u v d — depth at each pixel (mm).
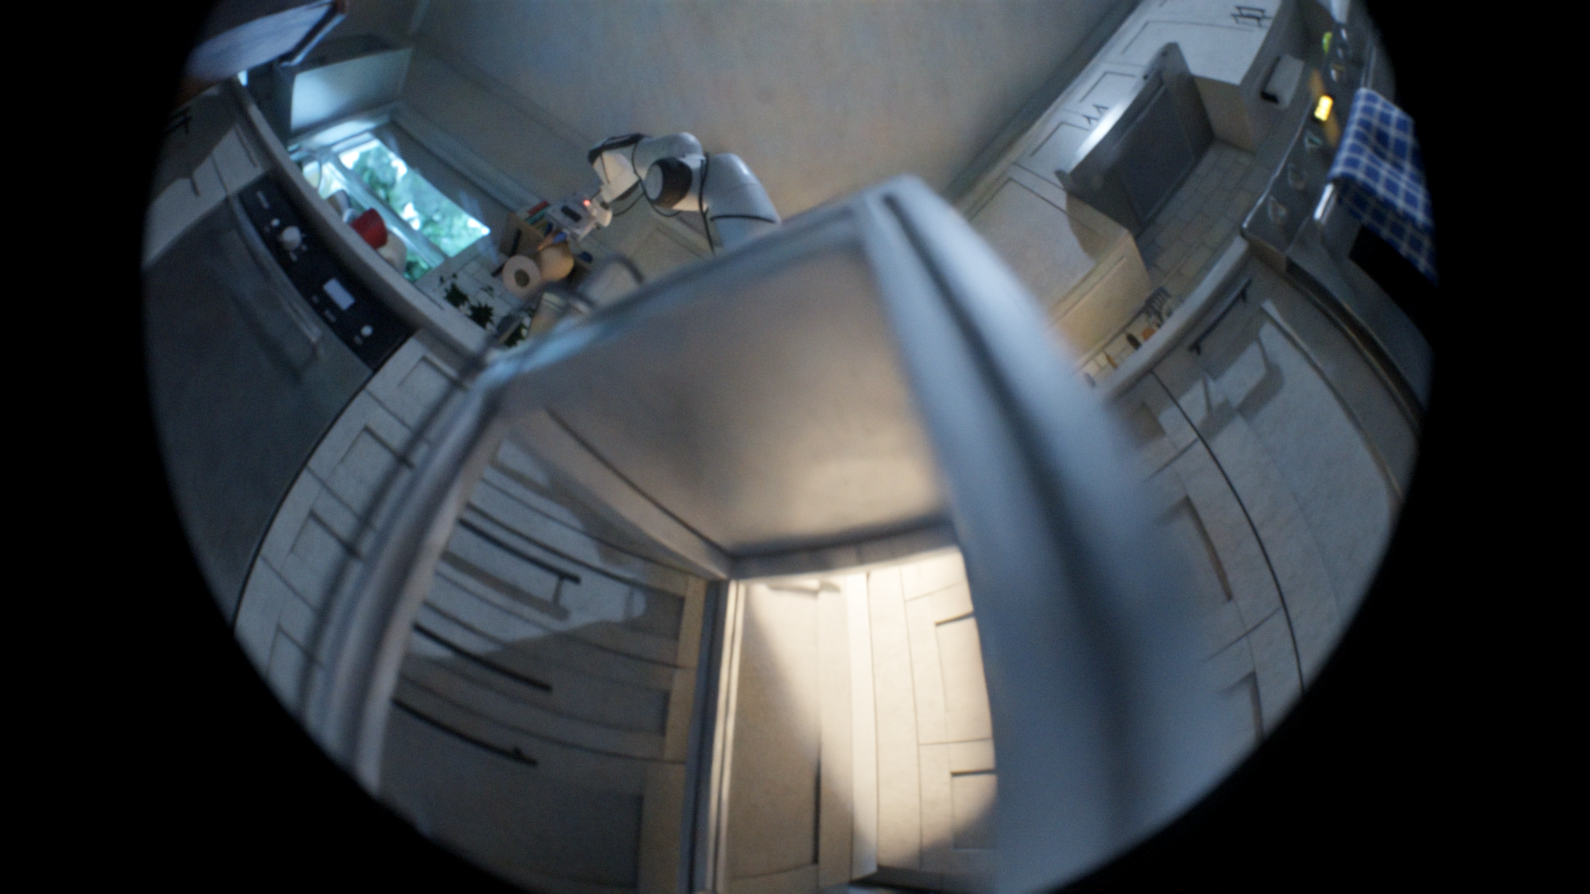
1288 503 133
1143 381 448
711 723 263
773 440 308
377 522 224
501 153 1681
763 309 190
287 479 140
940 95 2097
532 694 215
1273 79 394
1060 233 1099
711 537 435
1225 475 252
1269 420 218
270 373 173
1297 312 212
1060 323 1014
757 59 2030
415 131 1280
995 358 87
